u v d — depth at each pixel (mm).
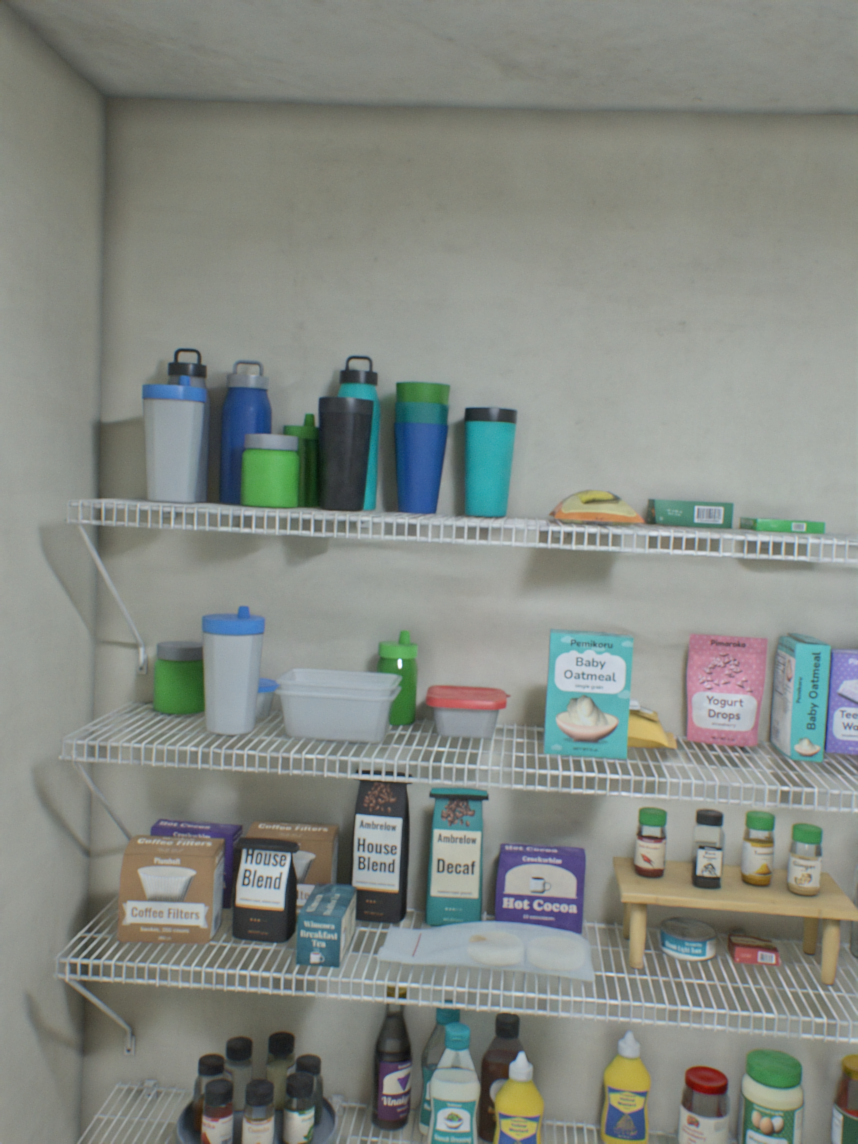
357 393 1794
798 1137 1821
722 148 1808
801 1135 1832
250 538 1913
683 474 1851
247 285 1882
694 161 1813
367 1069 1967
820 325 1817
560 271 1841
